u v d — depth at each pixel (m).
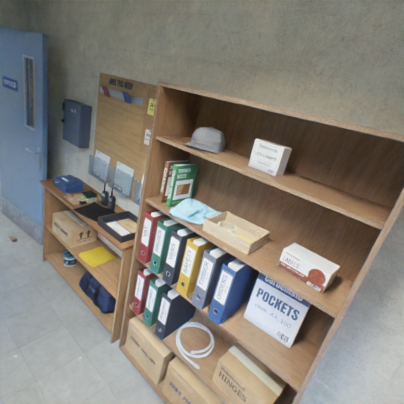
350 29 1.056
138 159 1.972
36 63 2.305
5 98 2.719
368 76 1.040
